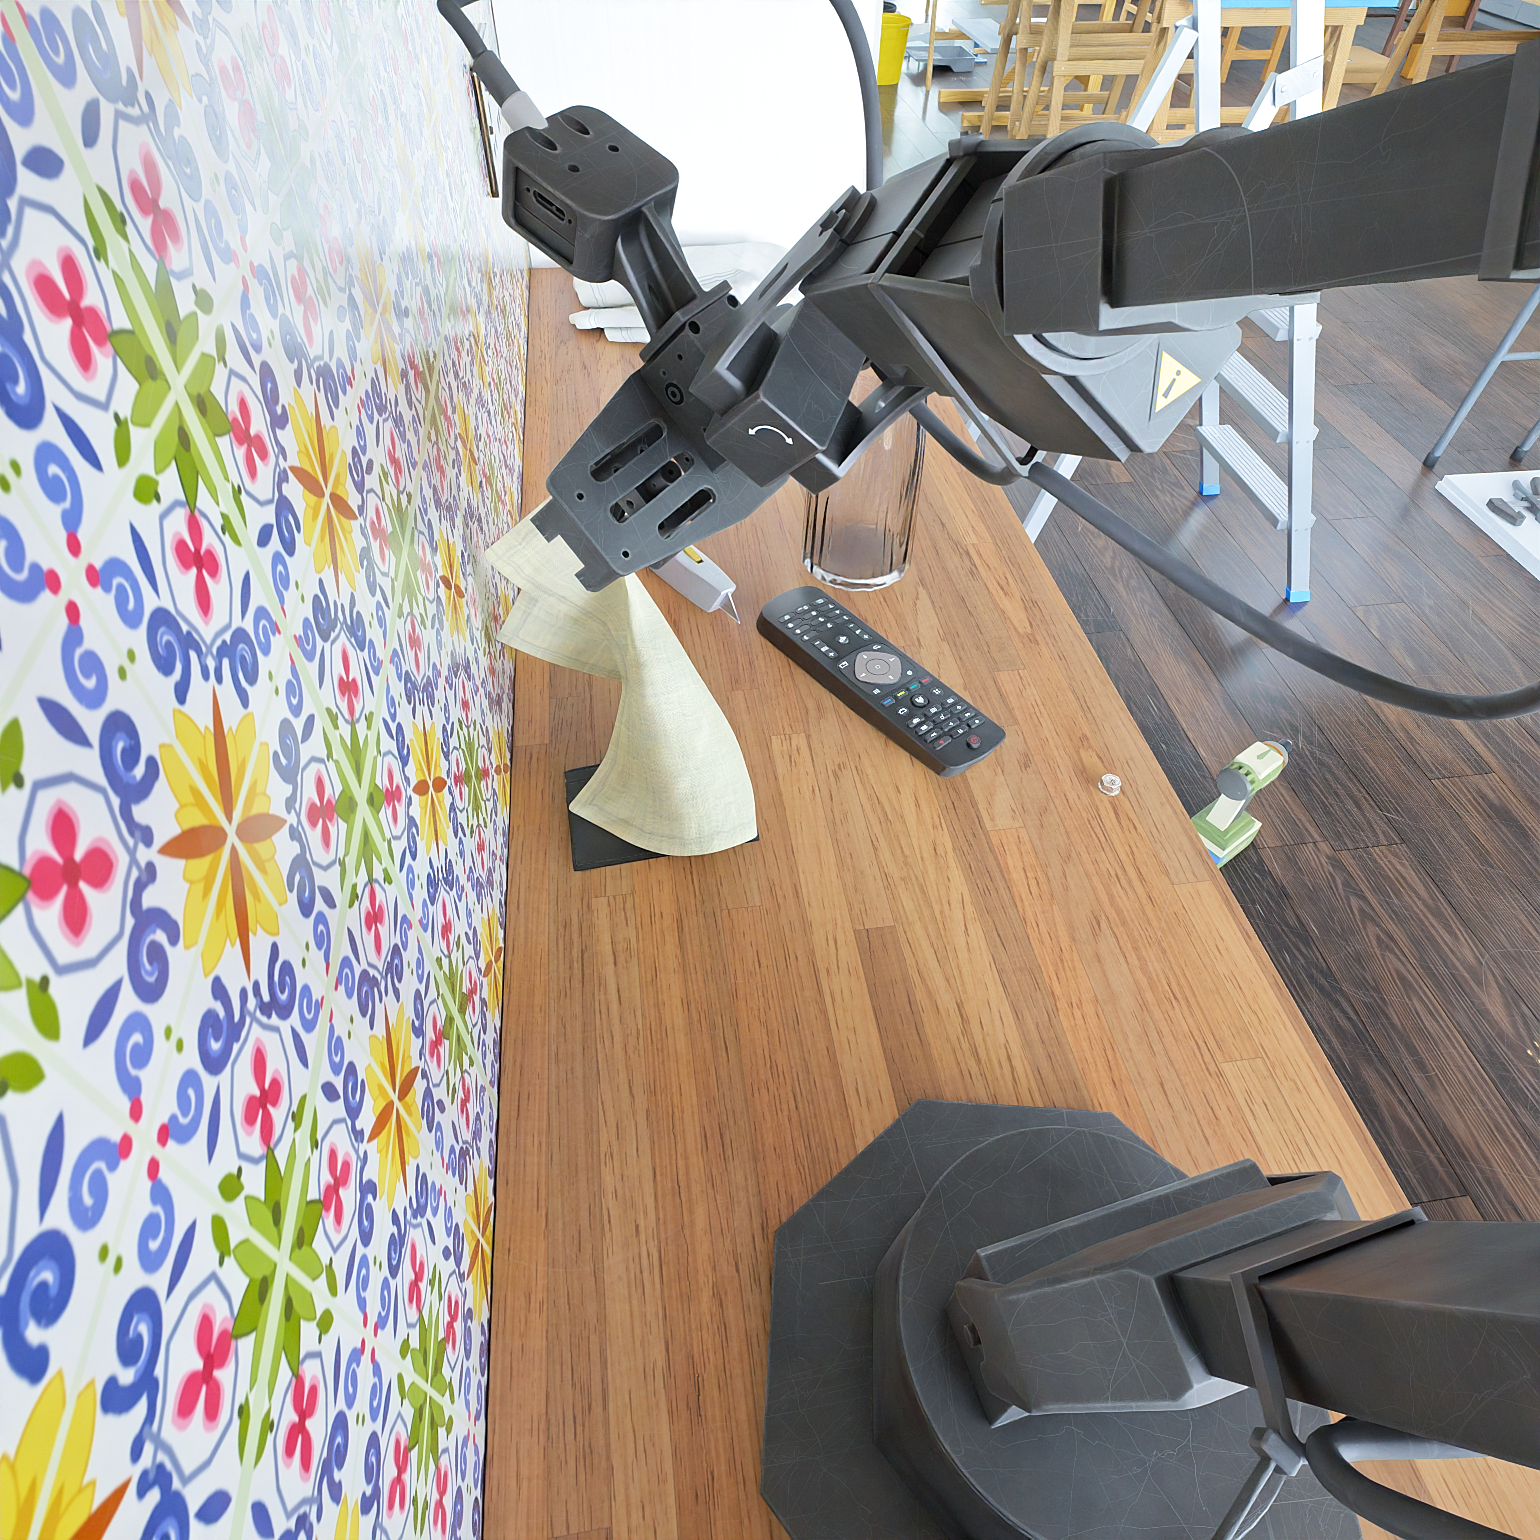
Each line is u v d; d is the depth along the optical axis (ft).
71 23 0.536
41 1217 0.416
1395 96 0.366
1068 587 7.285
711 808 1.683
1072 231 0.554
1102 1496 0.909
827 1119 1.423
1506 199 0.332
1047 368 0.677
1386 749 6.196
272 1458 0.606
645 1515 1.109
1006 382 0.776
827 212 0.913
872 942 1.629
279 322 0.823
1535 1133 4.523
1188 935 1.650
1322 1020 4.896
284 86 0.899
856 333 0.927
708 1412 1.177
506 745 1.851
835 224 0.907
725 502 1.220
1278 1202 0.752
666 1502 1.117
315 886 0.777
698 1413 1.176
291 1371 0.646
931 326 0.777
